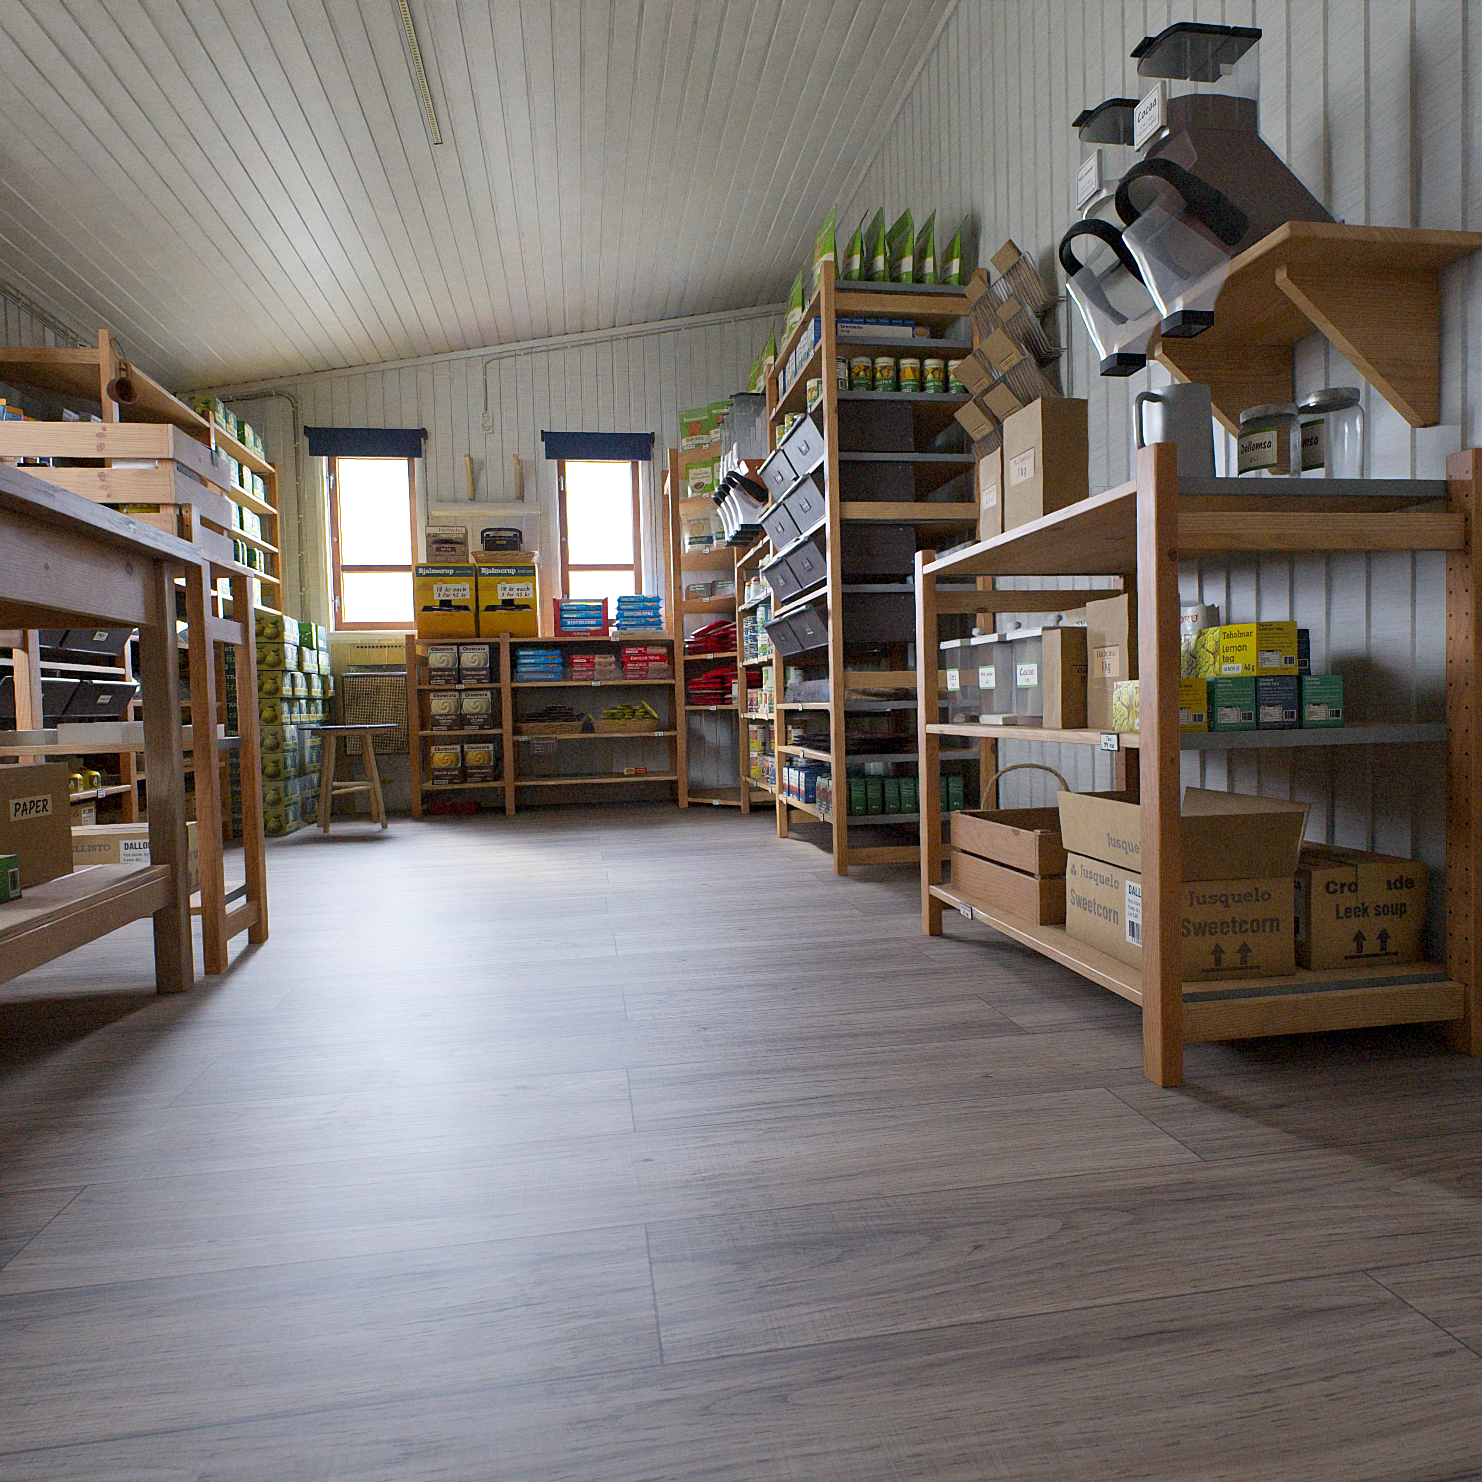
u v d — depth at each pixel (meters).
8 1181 1.088
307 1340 0.798
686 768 4.859
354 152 3.235
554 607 4.771
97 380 3.414
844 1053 1.414
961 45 3.032
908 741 2.956
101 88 2.699
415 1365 0.764
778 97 3.423
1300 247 1.313
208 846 1.928
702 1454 0.665
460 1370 0.757
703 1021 1.574
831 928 2.193
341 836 4.076
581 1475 0.650
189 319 4.130
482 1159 1.111
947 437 3.249
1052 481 1.591
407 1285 0.871
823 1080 1.316
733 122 3.508
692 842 3.621
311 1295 0.859
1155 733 1.248
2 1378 0.761
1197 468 1.296
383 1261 0.910
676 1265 0.891
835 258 2.872
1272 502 1.376
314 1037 1.546
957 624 3.219
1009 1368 0.742
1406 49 1.438
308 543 4.983
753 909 2.417
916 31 3.215
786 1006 1.640
